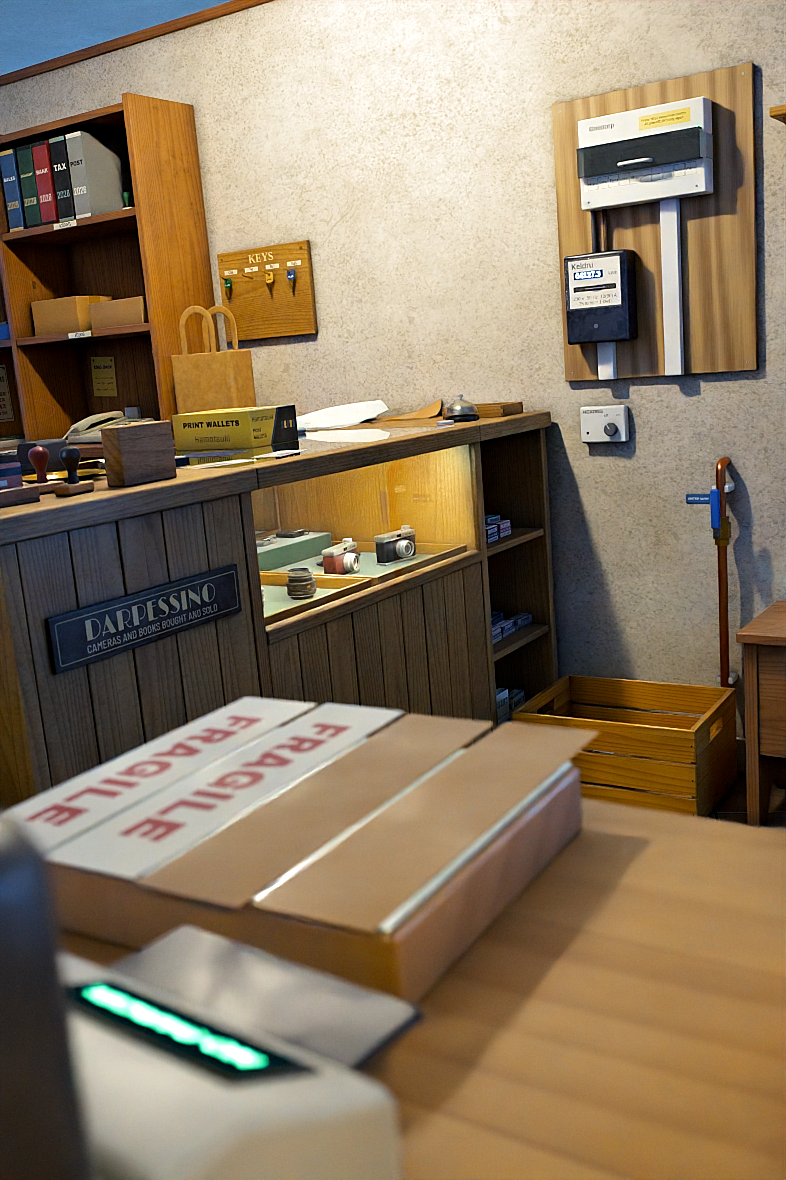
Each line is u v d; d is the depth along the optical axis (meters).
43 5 4.630
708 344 2.652
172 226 3.303
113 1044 0.213
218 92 3.294
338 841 0.430
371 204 3.092
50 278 3.709
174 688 1.852
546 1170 0.294
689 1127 0.306
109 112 3.191
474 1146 0.305
